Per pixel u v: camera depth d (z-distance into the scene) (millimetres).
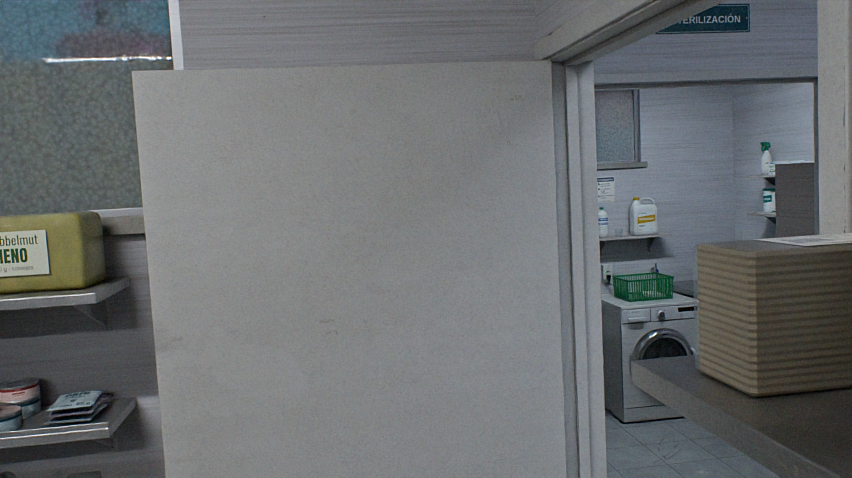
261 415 1624
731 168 5652
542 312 1719
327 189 1613
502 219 1686
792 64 2296
